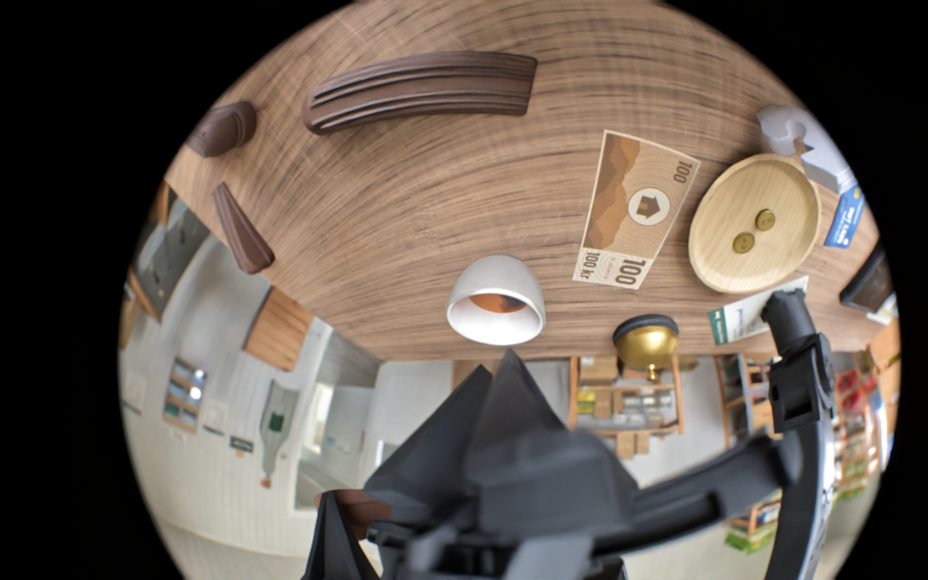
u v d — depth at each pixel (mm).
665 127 64
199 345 648
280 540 1002
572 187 119
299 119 50
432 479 77
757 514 902
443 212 145
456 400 102
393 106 56
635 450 1518
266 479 1076
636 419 1835
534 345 327
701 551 1219
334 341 2547
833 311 99
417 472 74
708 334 238
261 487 1032
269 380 1309
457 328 189
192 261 464
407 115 70
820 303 107
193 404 564
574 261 180
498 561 51
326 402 5920
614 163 96
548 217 144
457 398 103
